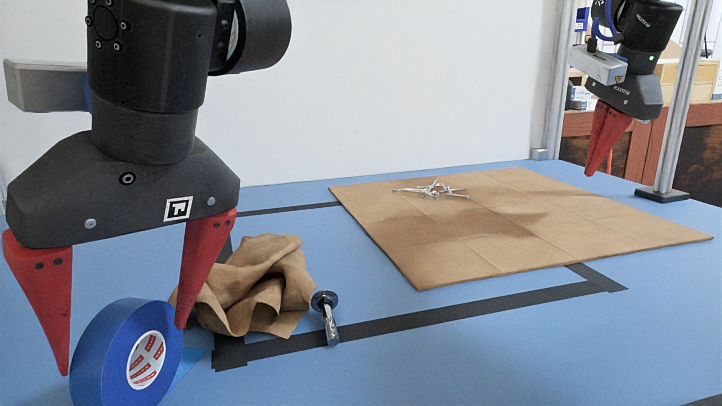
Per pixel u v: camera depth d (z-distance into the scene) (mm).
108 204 246
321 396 374
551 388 379
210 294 428
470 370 401
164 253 646
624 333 450
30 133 814
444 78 1019
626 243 641
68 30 786
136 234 716
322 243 669
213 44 248
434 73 1008
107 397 316
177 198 275
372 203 826
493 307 497
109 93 222
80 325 479
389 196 864
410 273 566
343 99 963
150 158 244
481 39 1018
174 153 251
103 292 544
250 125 922
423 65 995
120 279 574
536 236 670
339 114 970
